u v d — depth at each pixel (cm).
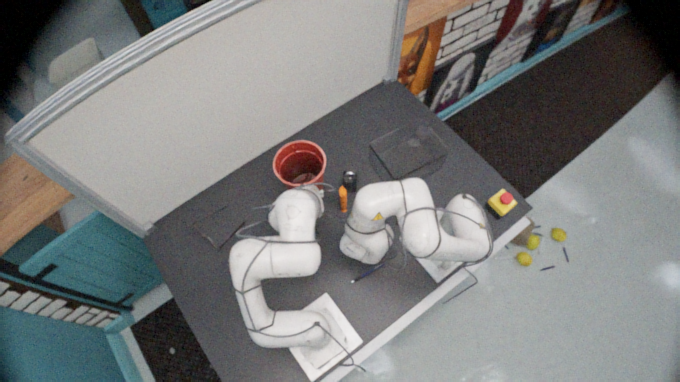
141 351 173.6
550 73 236.6
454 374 166.8
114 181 87.6
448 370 167.6
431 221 64.3
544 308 176.9
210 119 93.4
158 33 64.1
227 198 114.0
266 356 95.8
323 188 114.5
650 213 195.0
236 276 60.1
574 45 248.8
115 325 168.5
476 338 172.7
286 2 78.3
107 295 155.1
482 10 149.0
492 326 174.5
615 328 171.3
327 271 104.2
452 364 168.6
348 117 124.7
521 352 169.3
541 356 168.2
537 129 217.9
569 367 165.5
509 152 211.6
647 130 218.5
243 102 96.3
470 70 187.3
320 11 86.7
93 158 77.8
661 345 166.3
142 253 149.4
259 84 94.7
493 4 149.7
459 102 215.8
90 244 123.2
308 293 101.9
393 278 102.9
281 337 64.6
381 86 129.8
